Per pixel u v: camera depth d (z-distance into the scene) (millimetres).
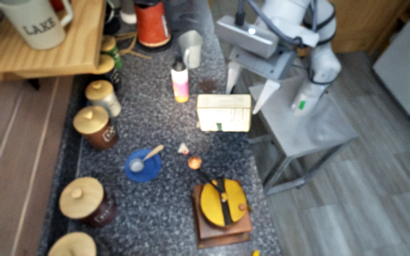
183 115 937
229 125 512
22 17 433
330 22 745
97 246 570
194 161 566
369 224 1591
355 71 2409
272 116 1160
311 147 1068
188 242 686
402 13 2161
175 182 785
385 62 2149
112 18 1292
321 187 1728
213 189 602
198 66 1094
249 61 434
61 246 545
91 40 518
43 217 623
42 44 484
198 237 683
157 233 698
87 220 620
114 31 1218
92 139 778
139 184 779
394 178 1776
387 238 1545
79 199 603
